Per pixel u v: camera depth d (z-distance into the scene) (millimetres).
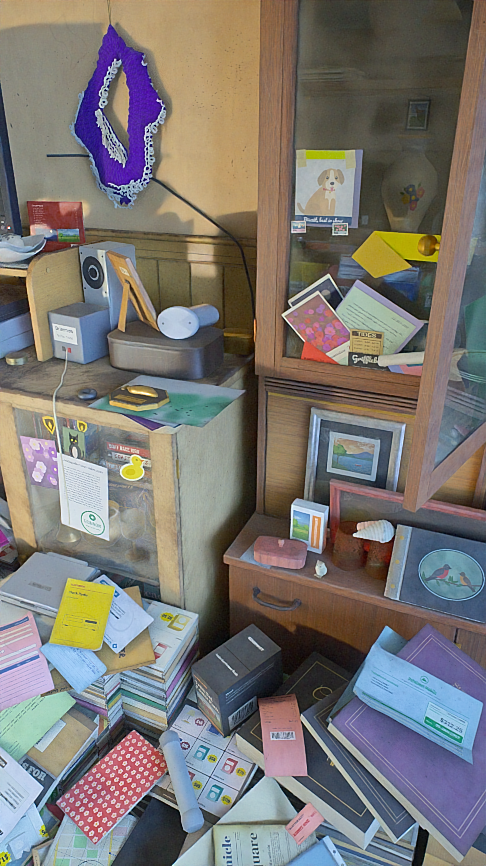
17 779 1165
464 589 1206
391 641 1209
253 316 1591
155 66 1457
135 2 1415
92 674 1235
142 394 1252
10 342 1502
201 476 1400
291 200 1184
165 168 1551
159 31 1420
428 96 1234
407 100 1251
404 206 1188
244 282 1579
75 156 1622
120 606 1348
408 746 1017
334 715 1065
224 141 1464
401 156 1181
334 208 1157
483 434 1039
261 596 1424
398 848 1096
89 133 1559
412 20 1192
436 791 967
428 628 1206
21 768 1179
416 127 1264
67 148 1638
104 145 1562
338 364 1275
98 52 1473
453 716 1066
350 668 1404
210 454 1426
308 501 1392
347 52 1259
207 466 1422
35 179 1717
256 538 1454
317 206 1168
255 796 1188
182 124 1488
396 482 1336
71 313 1433
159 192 1584
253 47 1354
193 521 1404
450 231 705
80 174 1654
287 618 1419
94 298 1537
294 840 1144
